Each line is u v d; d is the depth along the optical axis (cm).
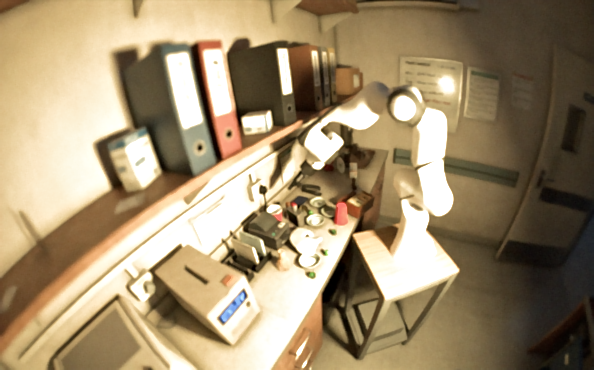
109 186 51.5
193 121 46.4
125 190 49.7
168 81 38.0
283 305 76.3
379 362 116.1
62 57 28.3
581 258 102.7
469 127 142.7
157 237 67.6
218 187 92.0
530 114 102.2
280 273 89.8
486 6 80.6
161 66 36.5
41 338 26.6
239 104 87.5
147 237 65.8
